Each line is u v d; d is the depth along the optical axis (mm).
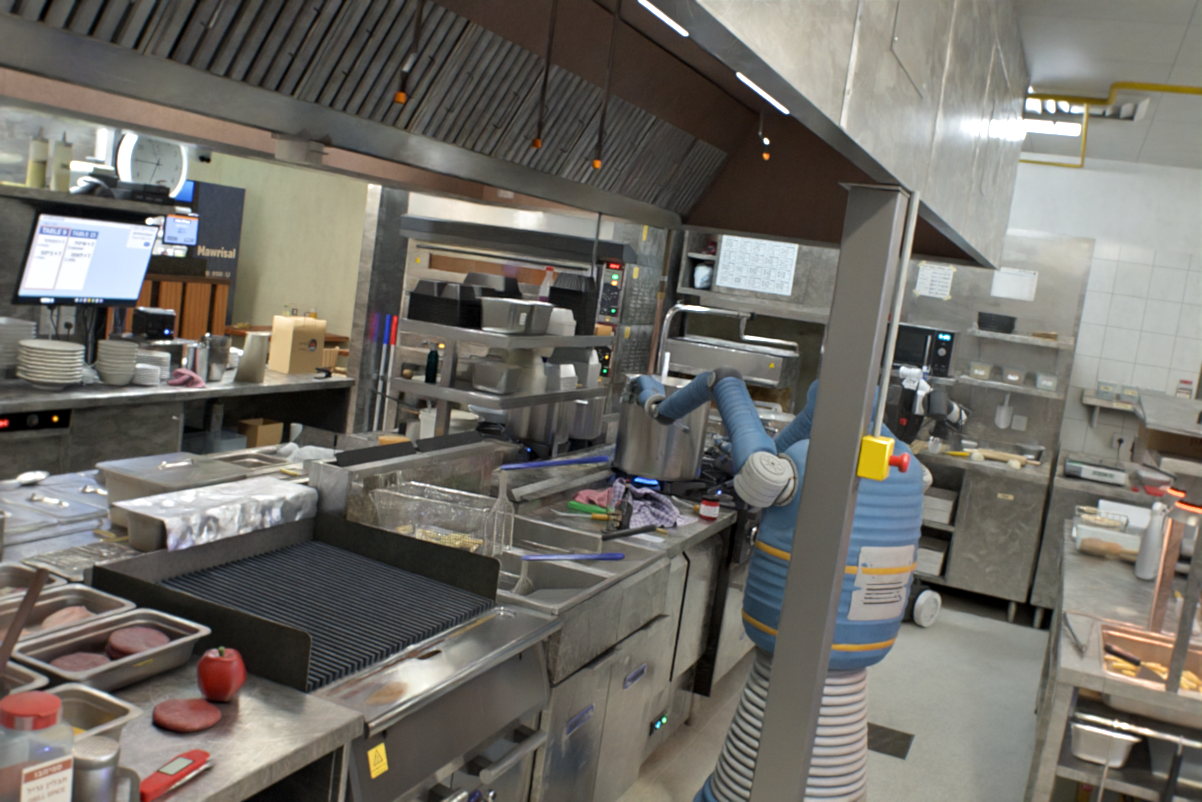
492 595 2698
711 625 4246
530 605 2705
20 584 2208
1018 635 6247
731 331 7709
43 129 4925
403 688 2107
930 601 6160
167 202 4952
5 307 4909
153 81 2308
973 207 3363
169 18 2246
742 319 5663
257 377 5609
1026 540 6372
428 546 2761
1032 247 6923
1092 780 2738
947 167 2630
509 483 3707
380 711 1990
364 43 2786
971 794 4056
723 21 1000
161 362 5195
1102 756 2793
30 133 4867
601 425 5135
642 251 6893
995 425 7069
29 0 1964
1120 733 2838
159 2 2197
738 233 5352
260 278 10789
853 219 2165
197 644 2122
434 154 3335
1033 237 6915
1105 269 6764
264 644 2058
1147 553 4184
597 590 2900
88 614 2092
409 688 2111
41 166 4315
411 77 3010
